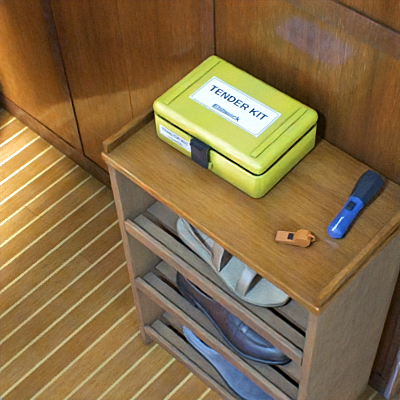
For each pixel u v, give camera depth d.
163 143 1.387
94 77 1.860
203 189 1.320
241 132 1.280
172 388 1.832
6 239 2.110
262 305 1.399
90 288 2.006
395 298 1.529
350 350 1.480
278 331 1.378
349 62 1.220
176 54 1.551
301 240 1.228
